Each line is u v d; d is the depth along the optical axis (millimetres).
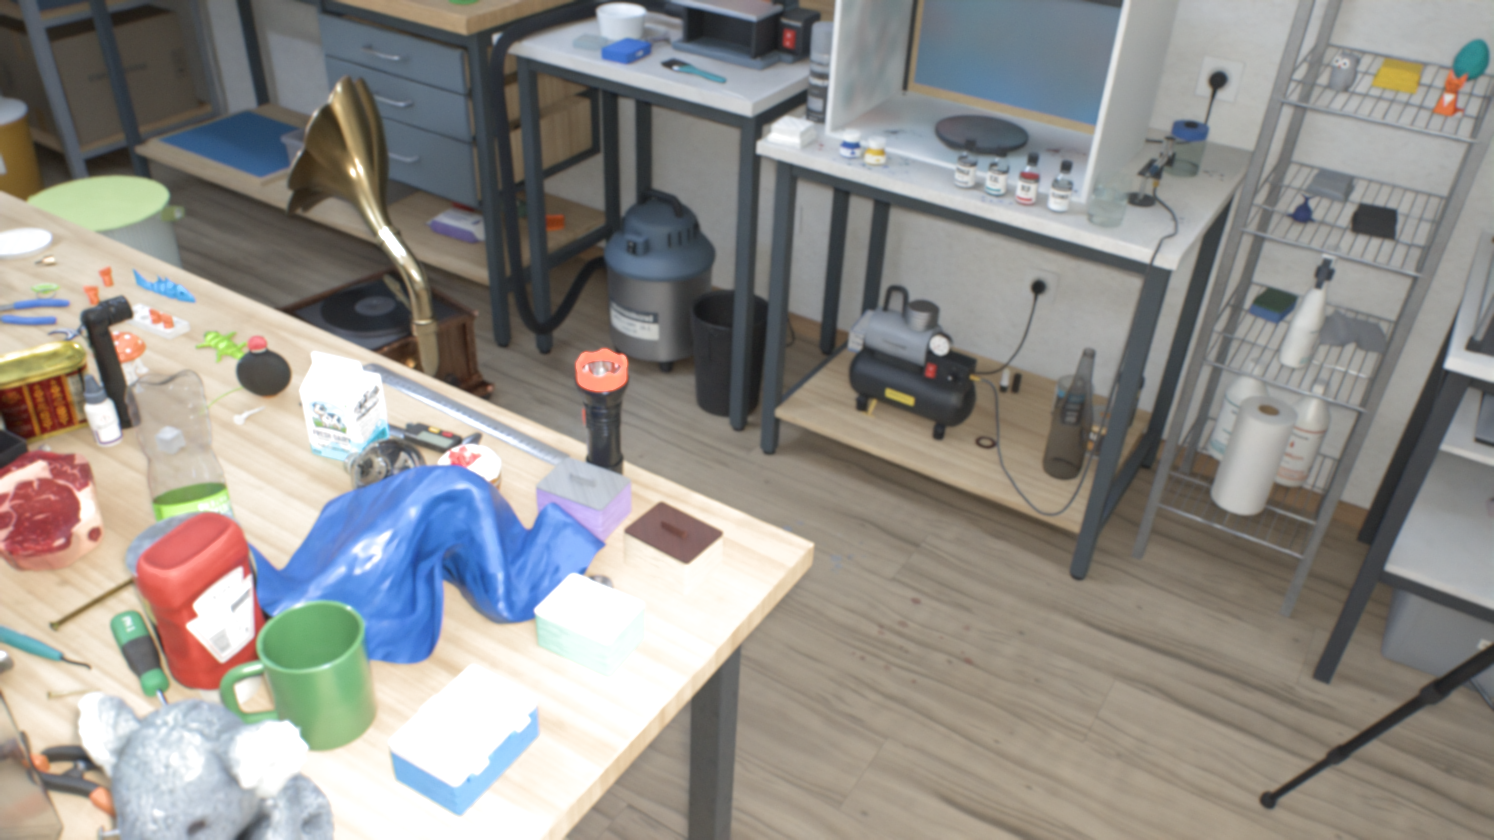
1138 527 2700
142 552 1005
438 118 2891
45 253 1647
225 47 4158
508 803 932
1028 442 2714
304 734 951
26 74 3886
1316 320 2236
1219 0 2374
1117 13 2340
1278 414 2409
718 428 2948
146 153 3708
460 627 1088
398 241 2598
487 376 3096
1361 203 2178
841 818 2011
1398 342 2094
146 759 733
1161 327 2770
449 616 1099
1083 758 2141
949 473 2601
